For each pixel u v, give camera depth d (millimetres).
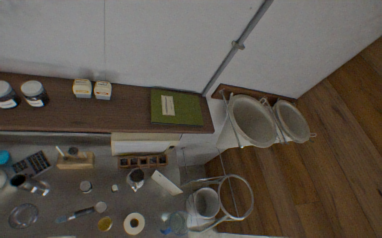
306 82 882
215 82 741
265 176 1240
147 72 609
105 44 469
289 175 1051
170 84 695
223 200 1716
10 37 378
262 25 517
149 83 663
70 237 664
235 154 1594
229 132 773
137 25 442
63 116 470
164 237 829
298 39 594
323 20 530
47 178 742
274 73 759
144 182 944
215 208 1405
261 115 849
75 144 884
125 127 542
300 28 549
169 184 869
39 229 631
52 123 445
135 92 634
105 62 526
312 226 874
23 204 638
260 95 877
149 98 648
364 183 678
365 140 689
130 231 733
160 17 436
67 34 414
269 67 714
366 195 666
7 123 392
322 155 870
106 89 516
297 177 997
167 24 459
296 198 987
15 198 647
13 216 600
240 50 600
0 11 324
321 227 829
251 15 479
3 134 682
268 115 824
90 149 907
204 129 682
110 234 738
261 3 448
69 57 476
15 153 731
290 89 917
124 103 588
